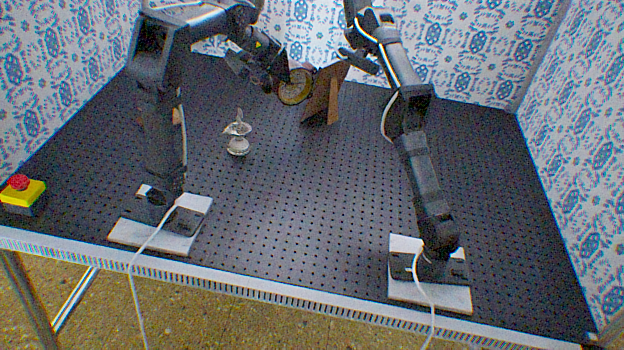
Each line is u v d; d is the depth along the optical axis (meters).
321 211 1.170
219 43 1.711
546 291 1.060
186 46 0.838
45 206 1.070
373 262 1.062
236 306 1.803
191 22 0.863
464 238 1.159
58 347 1.451
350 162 1.342
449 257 0.998
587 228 1.103
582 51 1.289
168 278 0.998
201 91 1.540
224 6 0.951
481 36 1.543
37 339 1.605
